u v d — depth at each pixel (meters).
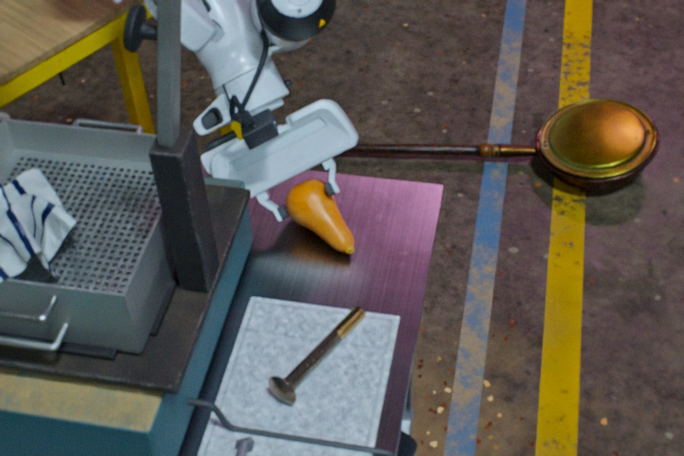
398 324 1.230
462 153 2.522
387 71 2.829
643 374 2.070
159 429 1.019
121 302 0.958
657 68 2.789
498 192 2.465
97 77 2.864
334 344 1.185
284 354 1.198
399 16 3.018
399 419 1.133
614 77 2.769
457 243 2.351
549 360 2.103
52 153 1.167
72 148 1.156
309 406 1.145
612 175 2.373
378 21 3.004
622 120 2.467
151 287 1.023
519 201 2.442
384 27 2.981
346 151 2.551
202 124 1.276
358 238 1.335
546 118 2.657
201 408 1.154
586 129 2.466
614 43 2.879
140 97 2.331
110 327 0.994
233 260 1.230
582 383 2.061
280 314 1.242
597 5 3.017
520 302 2.218
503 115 2.672
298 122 1.277
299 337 1.216
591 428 1.985
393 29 2.972
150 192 1.114
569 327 2.163
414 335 1.217
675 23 2.936
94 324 0.996
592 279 2.257
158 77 0.879
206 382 1.180
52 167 1.150
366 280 1.282
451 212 2.424
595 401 2.029
